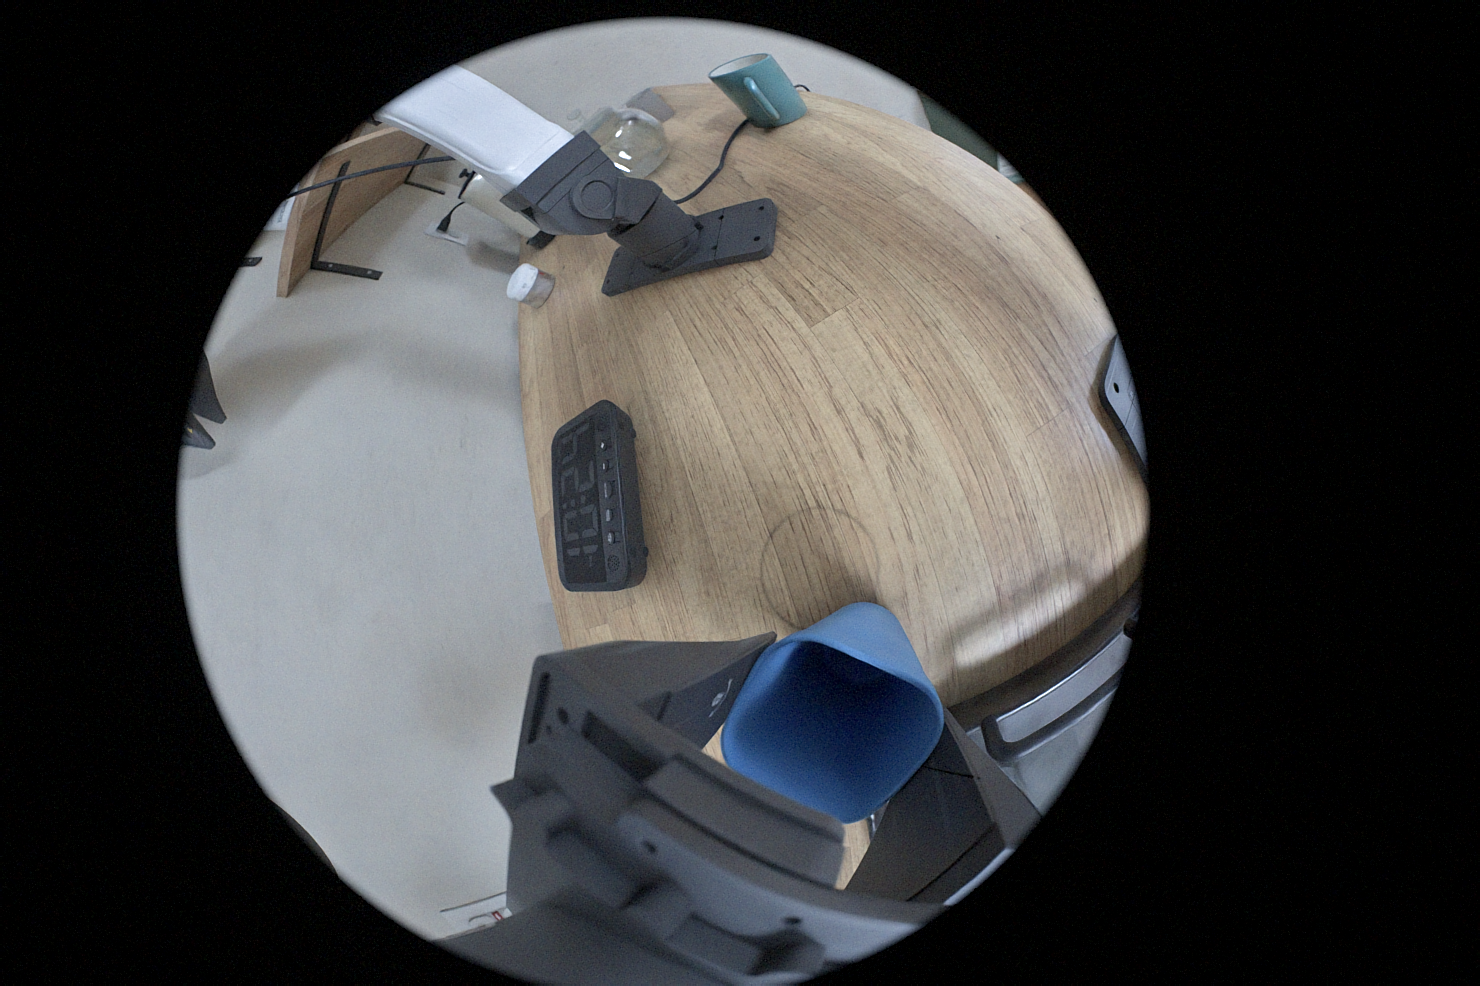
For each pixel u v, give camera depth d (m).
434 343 0.357
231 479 0.098
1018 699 0.064
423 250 0.375
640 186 0.151
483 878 0.129
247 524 0.112
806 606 0.171
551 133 0.098
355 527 0.217
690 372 0.233
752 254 0.188
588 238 0.362
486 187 0.302
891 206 0.118
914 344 0.130
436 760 0.183
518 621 0.320
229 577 0.081
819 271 0.164
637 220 0.173
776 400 0.189
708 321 0.223
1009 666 0.085
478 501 0.341
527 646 0.314
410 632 0.227
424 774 0.167
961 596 0.113
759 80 0.096
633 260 0.272
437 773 0.176
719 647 0.081
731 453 0.209
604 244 0.331
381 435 0.266
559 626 0.333
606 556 0.239
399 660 0.206
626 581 0.222
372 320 0.276
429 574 0.265
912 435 0.135
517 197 0.131
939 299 0.114
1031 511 0.087
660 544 0.244
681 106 0.260
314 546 0.175
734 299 0.208
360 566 0.210
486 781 0.205
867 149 0.112
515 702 0.273
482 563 0.317
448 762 0.191
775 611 0.183
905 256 0.122
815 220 0.160
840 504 0.162
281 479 0.155
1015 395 0.090
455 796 0.174
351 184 0.127
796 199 0.167
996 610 0.097
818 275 0.165
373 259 0.281
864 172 0.123
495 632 0.295
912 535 0.135
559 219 0.151
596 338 0.316
